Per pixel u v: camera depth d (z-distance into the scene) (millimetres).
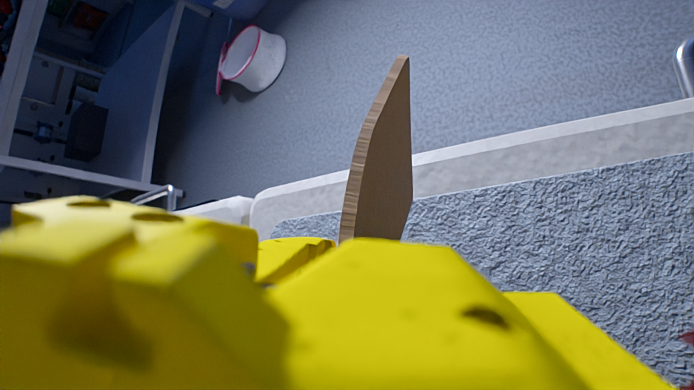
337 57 1178
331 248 102
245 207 363
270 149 1295
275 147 1281
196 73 1746
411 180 214
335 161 1114
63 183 2356
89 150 1843
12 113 998
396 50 1045
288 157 1235
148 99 1533
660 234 154
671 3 614
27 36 1042
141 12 2717
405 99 160
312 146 1178
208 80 1653
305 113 1221
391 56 1052
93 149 1865
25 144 2134
